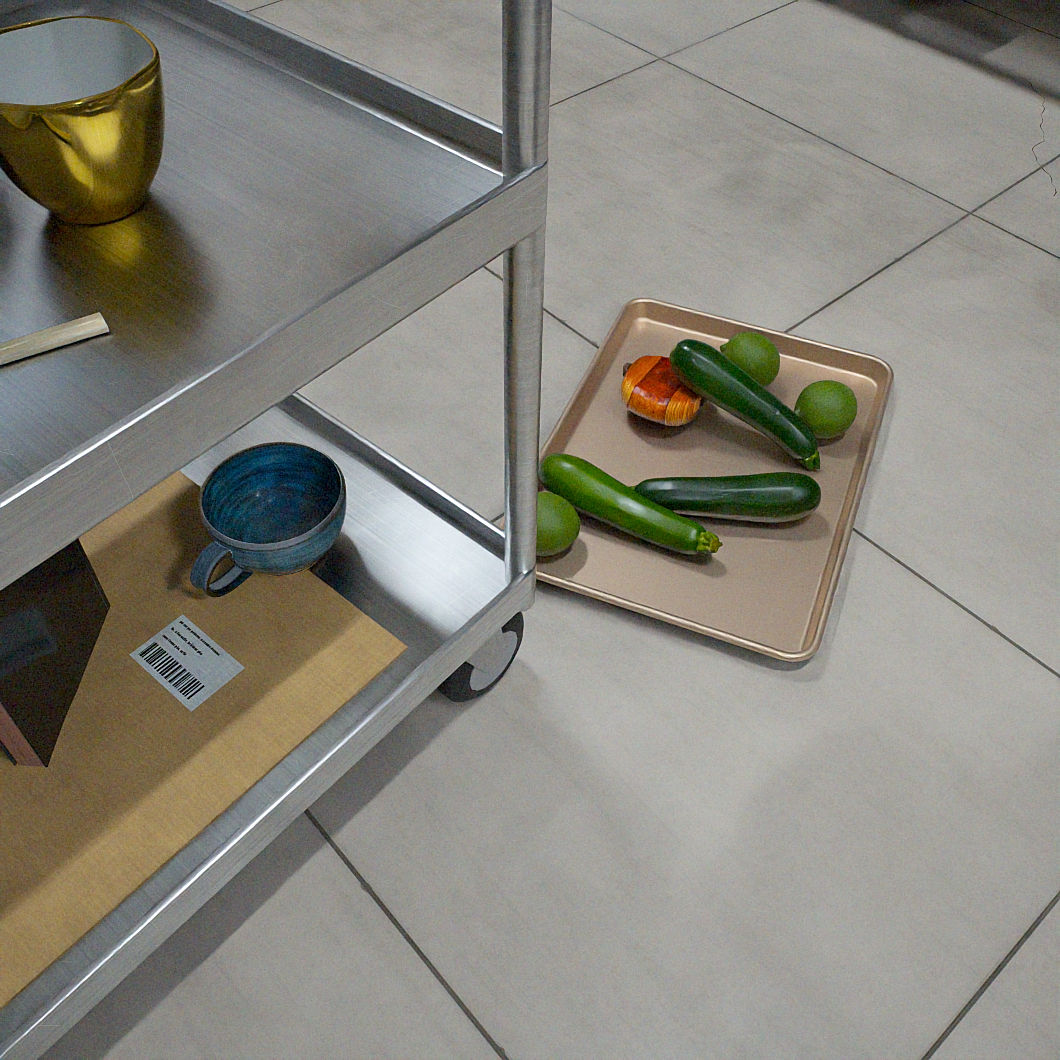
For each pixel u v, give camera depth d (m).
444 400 1.211
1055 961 0.807
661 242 1.418
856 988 0.794
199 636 0.810
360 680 0.786
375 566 0.860
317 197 0.583
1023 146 1.594
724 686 0.966
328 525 0.803
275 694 0.777
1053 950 0.813
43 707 0.728
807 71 1.741
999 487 1.132
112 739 0.751
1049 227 1.454
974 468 1.150
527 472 0.744
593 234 1.429
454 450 1.159
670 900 0.837
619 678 0.971
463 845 0.865
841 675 0.975
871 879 0.849
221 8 0.692
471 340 1.281
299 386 0.505
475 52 1.771
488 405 1.207
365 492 0.913
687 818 0.882
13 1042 0.602
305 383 0.508
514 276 0.619
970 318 1.320
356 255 0.548
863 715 0.948
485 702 0.953
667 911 0.831
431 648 0.809
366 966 0.801
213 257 0.546
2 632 0.668
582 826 0.876
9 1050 0.602
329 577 0.853
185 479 0.917
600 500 1.057
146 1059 0.756
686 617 1.015
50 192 0.531
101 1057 0.757
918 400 1.220
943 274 1.379
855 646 0.996
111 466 0.438
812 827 0.878
